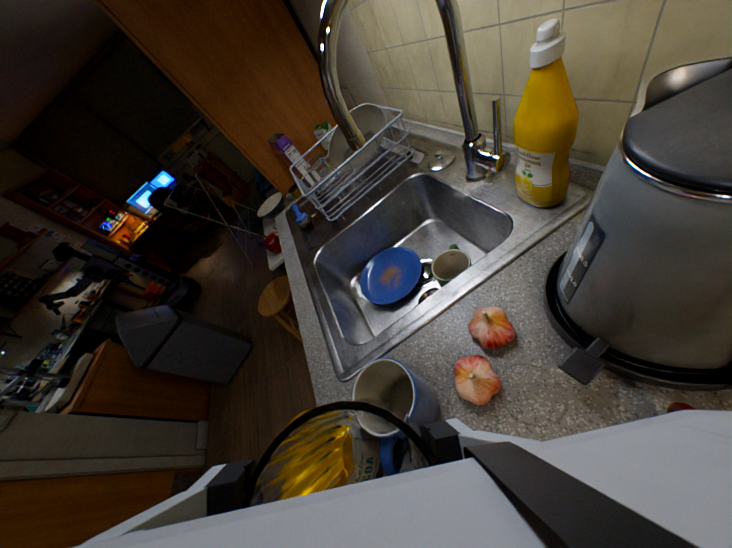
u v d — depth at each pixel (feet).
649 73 0.841
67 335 8.248
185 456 5.134
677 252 0.442
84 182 13.690
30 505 3.341
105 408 4.647
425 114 2.225
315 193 2.687
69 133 12.365
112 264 8.770
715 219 0.376
